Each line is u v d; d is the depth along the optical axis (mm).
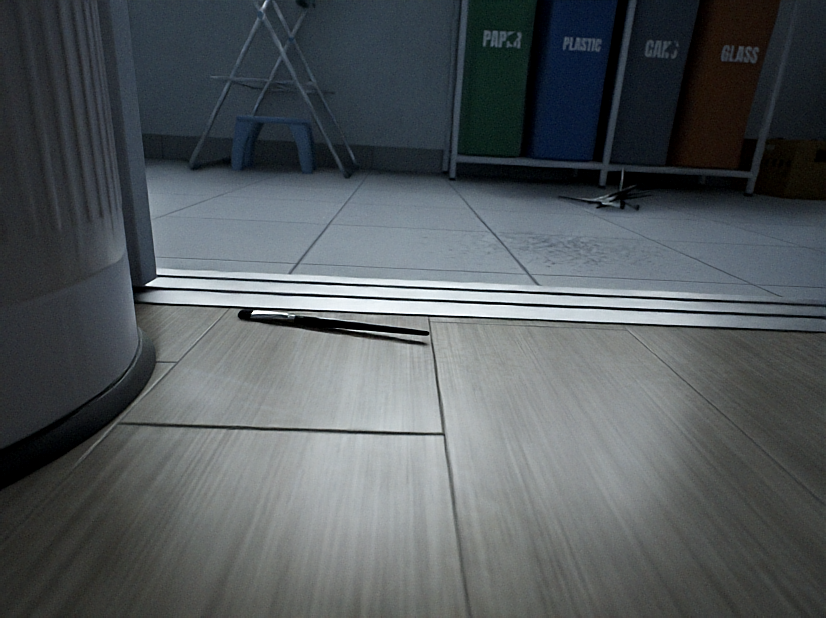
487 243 863
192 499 245
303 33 2118
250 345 417
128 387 327
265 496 250
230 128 2230
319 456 282
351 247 779
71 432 278
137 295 513
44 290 260
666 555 227
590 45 1849
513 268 708
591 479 275
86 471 260
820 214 1542
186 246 729
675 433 324
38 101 245
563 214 1246
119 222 334
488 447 299
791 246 991
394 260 716
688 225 1183
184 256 676
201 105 2198
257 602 194
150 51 2128
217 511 238
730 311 557
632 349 452
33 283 253
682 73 1894
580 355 434
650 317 532
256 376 367
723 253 889
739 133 1956
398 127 2243
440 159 2281
